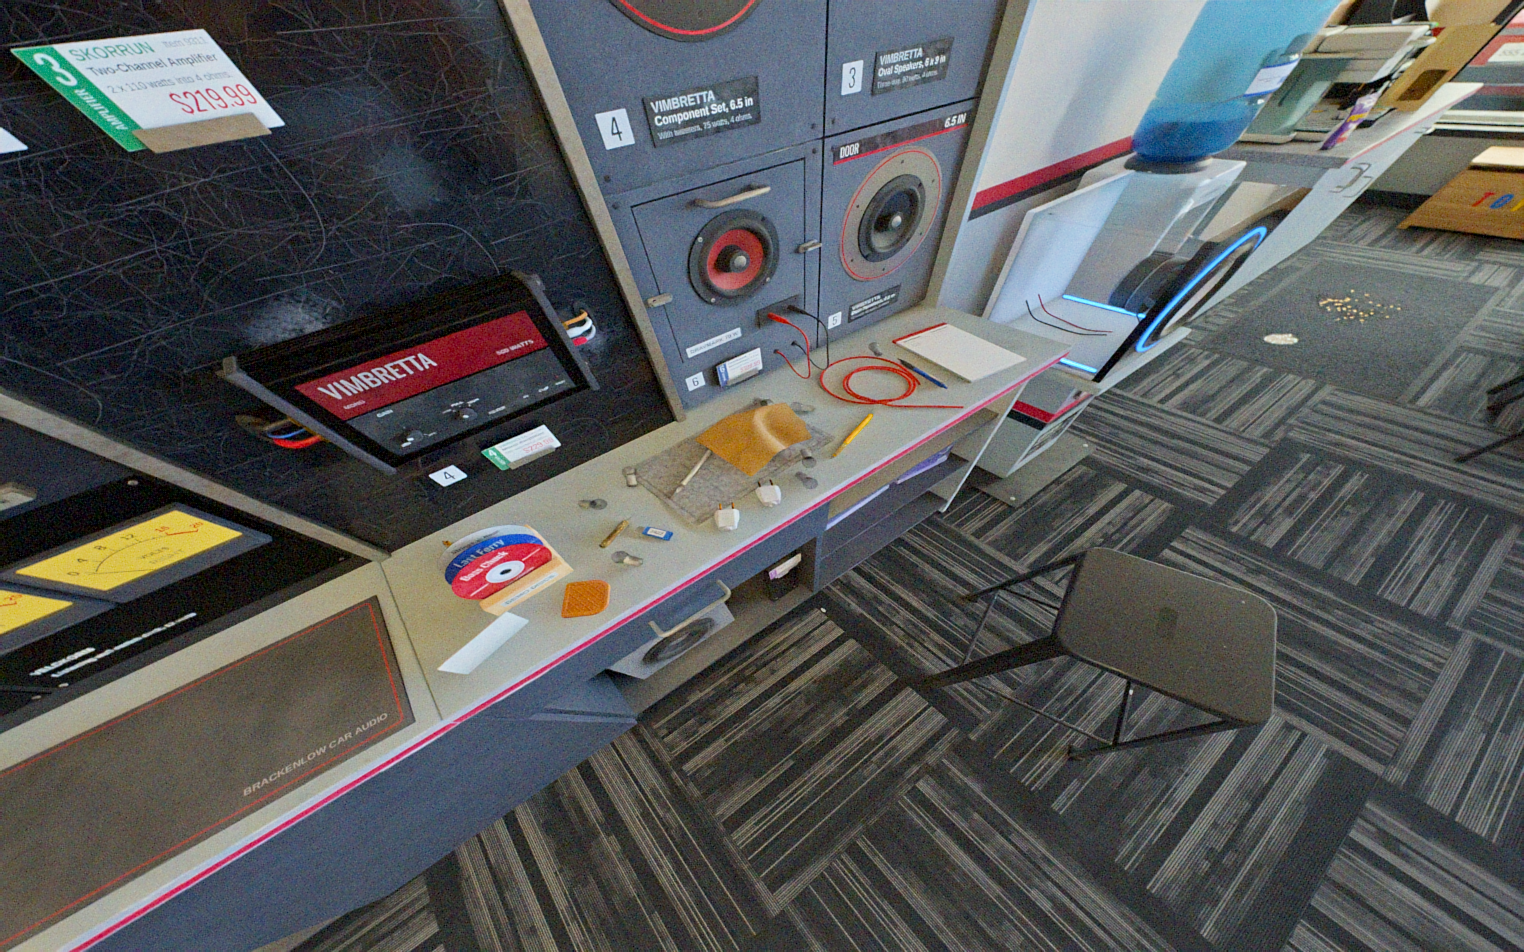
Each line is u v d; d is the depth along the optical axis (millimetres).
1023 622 1339
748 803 1098
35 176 303
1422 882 908
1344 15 1882
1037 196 1536
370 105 365
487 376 530
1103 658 711
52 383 374
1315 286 2436
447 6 351
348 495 592
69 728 555
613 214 530
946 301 1694
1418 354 1987
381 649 586
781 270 742
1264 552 1422
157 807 483
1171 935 890
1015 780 1081
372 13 334
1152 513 1557
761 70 511
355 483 586
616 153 488
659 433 841
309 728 525
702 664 1251
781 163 606
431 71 370
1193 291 958
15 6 262
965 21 611
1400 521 1453
